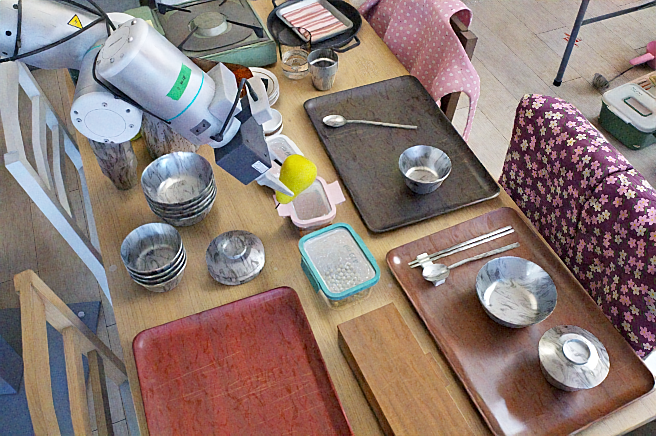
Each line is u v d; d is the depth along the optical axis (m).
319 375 0.961
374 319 0.973
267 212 1.195
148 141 1.245
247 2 1.555
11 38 0.851
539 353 0.919
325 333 1.022
